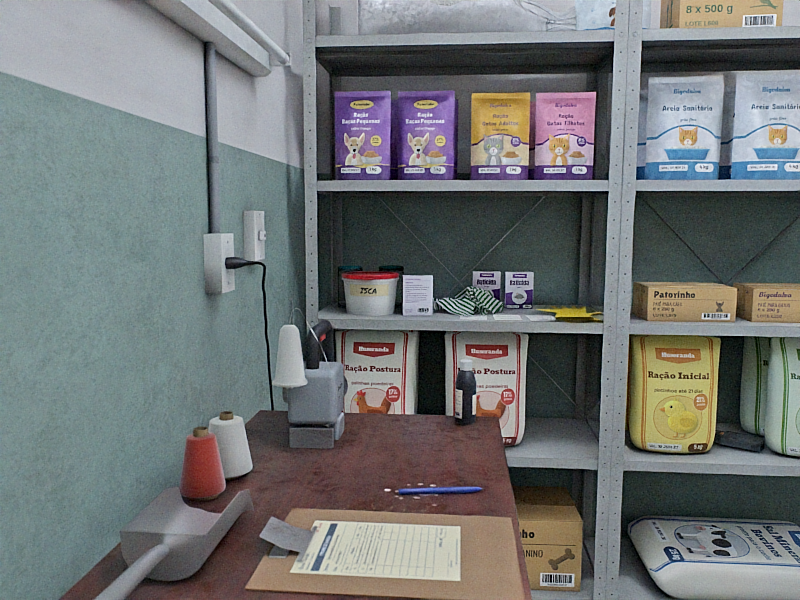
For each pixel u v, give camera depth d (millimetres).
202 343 1363
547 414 2441
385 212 2408
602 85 2261
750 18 1887
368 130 2035
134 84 1068
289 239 2040
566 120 1994
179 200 1242
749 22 1889
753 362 2176
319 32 2357
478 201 2375
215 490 1070
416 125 2030
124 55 1036
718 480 2414
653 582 2134
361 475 1183
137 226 1083
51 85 853
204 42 1349
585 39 1857
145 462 1122
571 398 2426
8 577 783
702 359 2000
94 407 963
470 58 2178
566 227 2359
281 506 1054
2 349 767
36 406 831
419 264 2419
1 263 764
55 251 865
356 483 1147
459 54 2073
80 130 918
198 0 1202
